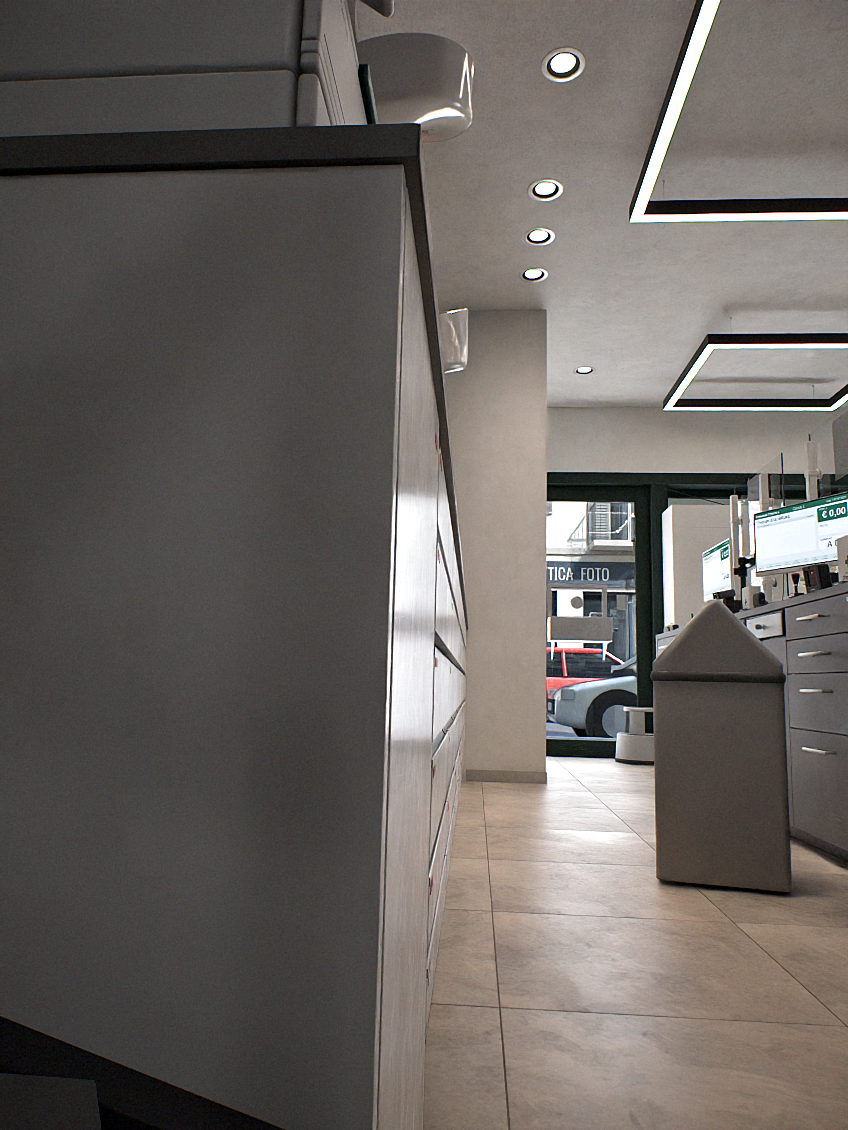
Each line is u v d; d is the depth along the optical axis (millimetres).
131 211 515
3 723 469
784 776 2225
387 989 475
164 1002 438
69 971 445
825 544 3510
